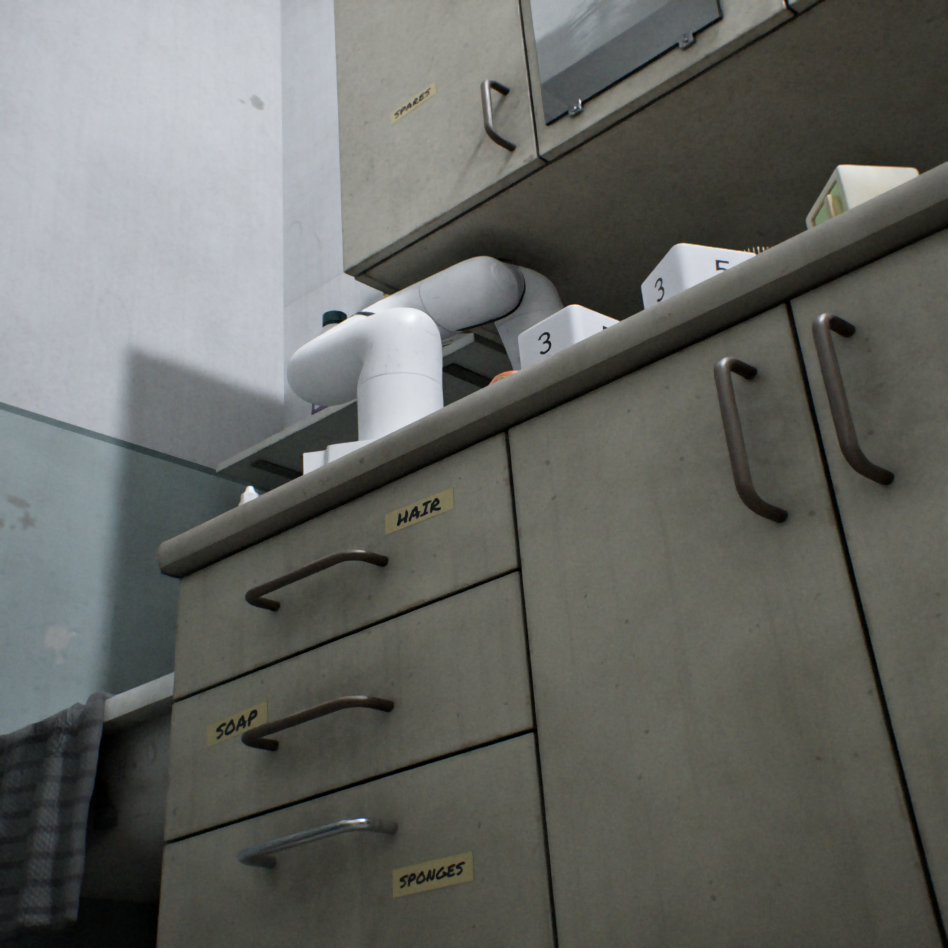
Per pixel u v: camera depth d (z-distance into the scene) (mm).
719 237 1777
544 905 983
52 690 1956
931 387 930
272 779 1216
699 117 1584
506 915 1001
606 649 1028
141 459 2234
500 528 1145
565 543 1092
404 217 1761
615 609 1036
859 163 1668
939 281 957
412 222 1746
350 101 1941
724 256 1142
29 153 2373
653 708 982
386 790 1122
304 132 2786
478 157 1705
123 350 2312
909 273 975
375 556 1214
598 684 1021
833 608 918
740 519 991
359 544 1255
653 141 1614
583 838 982
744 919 882
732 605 970
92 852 1617
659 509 1043
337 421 2147
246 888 1188
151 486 2223
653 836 945
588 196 1693
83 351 2257
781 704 917
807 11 1458
